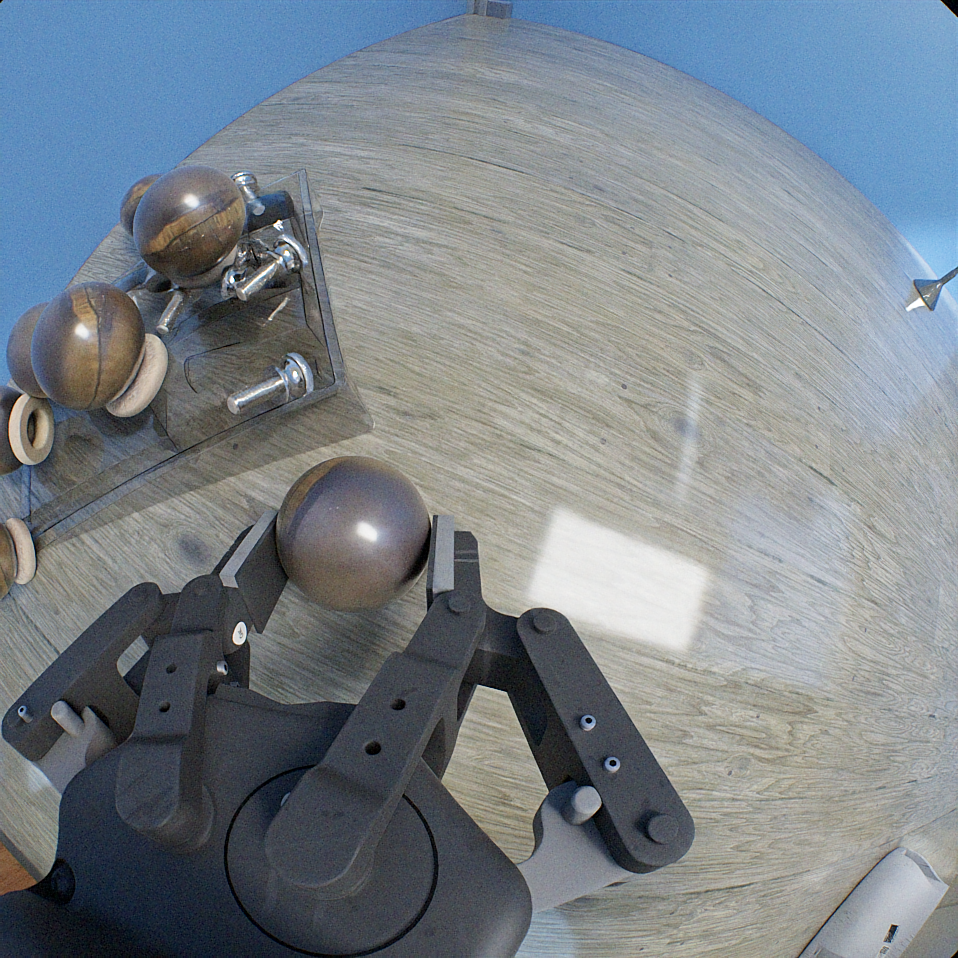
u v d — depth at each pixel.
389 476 0.109
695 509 0.166
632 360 0.182
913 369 0.237
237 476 0.151
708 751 0.138
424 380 0.169
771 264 0.226
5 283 0.113
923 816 0.115
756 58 0.283
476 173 0.212
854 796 0.129
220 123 0.215
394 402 0.165
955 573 0.182
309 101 0.236
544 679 0.067
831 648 0.155
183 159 0.208
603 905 0.113
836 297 0.234
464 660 0.071
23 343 0.089
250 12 0.137
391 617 0.144
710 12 0.243
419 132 0.223
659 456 0.171
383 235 0.190
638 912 0.111
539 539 0.157
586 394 0.175
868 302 0.248
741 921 0.104
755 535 0.167
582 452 0.168
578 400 0.174
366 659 0.139
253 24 0.152
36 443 0.121
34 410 0.116
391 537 0.101
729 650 0.151
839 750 0.139
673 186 0.236
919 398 0.226
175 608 0.080
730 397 0.185
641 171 0.236
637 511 0.163
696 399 0.181
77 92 0.076
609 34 0.371
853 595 0.164
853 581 0.167
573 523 0.160
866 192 0.374
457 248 0.191
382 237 0.189
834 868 0.111
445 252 0.189
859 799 0.128
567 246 0.199
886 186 0.328
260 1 0.133
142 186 0.137
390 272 0.183
